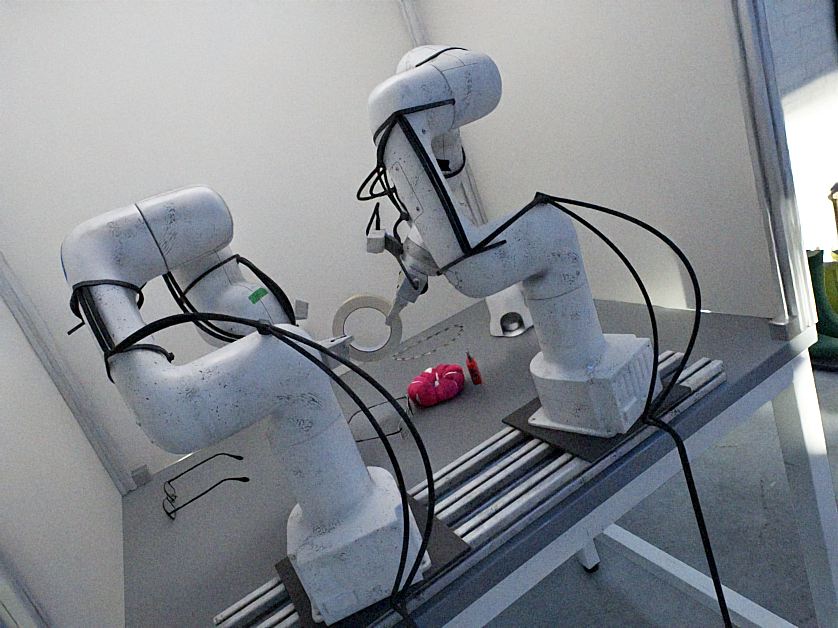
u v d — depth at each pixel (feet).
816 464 3.020
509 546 2.143
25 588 1.502
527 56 3.645
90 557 2.520
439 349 4.247
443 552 2.053
